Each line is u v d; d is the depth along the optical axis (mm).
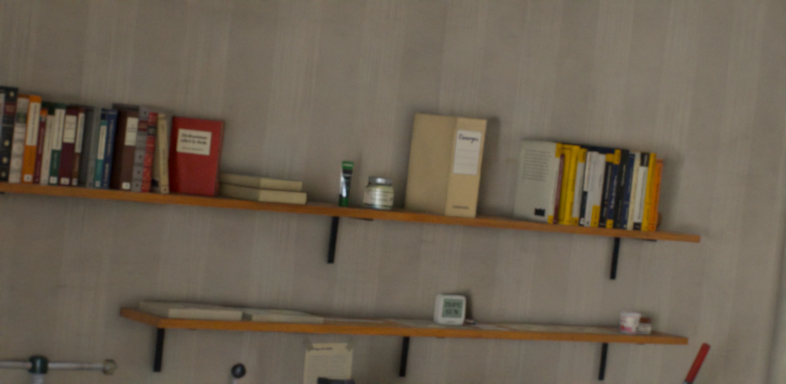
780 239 6365
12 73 4828
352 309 5457
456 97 5587
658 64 6000
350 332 5200
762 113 6266
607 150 5701
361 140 5421
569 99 5817
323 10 5312
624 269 6001
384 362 5535
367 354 5500
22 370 4918
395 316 5541
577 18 5805
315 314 5391
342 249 5420
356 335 5473
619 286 5996
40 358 4671
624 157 5691
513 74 5692
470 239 5662
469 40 5593
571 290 5891
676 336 5884
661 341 5823
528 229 5502
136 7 4999
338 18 5341
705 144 6140
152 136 4836
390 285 5521
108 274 5028
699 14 6075
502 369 5773
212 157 5000
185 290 5157
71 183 4727
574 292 5898
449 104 5575
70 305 4976
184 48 5088
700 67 6098
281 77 5259
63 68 4903
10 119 4623
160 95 5062
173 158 5019
